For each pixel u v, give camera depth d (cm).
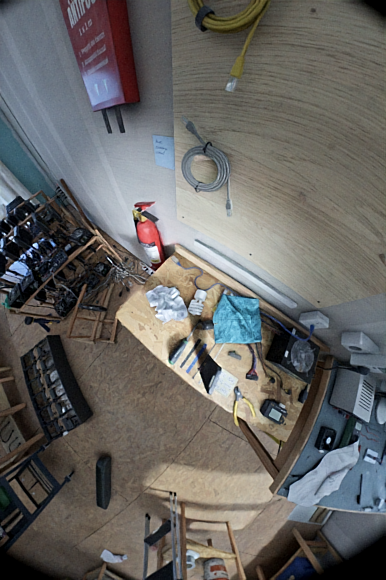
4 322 100.8
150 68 10.1
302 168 12.1
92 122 25.4
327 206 13.0
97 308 84.7
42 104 24.4
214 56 6.3
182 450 65.4
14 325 101.4
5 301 108.4
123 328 112.9
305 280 25.0
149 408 82.0
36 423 59.2
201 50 6.1
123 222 83.1
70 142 40.1
